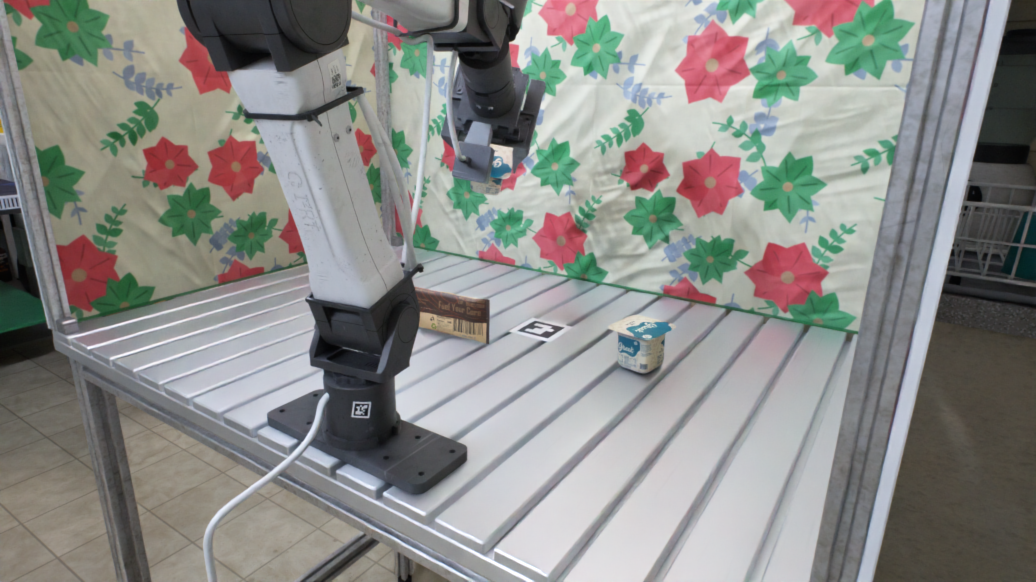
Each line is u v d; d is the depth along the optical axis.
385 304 0.515
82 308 0.843
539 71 1.021
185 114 0.911
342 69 0.429
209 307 0.908
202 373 0.697
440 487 0.504
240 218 1.015
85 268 0.837
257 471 0.620
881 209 0.797
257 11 0.371
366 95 1.189
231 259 1.015
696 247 0.945
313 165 0.435
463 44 0.639
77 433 2.166
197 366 0.715
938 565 0.986
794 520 0.472
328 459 0.539
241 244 1.025
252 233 1.038
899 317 0.261
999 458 0.904
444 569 0.490
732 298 0.933
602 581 0.409
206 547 0.452
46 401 2.382
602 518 0.480
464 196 1.172
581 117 0.999
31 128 0.760
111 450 0.875
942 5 0.228
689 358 0.761
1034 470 0.884
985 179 1.132
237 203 1.006
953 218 0.242
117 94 0.831
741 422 0.613
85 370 0.815
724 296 0.939
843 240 0.830
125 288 0.885
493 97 0.706
